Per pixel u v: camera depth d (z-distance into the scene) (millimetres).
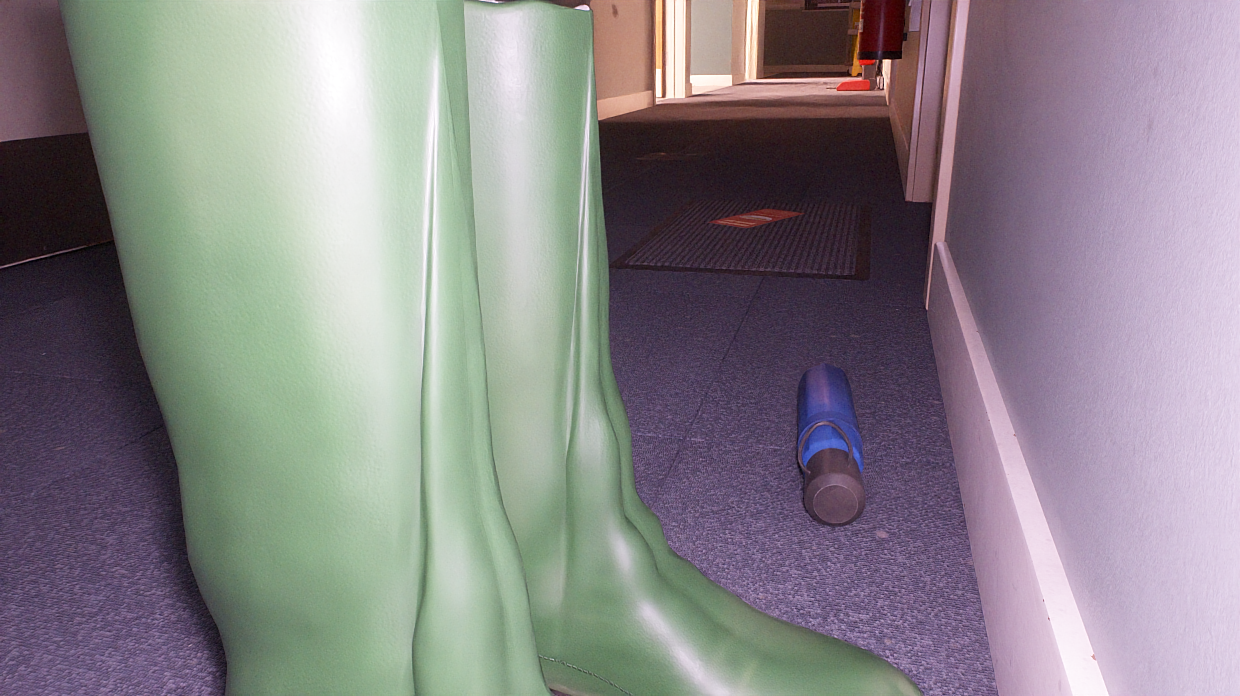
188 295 256
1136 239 345
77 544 642
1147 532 308
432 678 285
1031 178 574
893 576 588
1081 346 416
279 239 240
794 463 751
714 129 3937
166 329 267
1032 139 581
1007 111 697
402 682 290
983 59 877
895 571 594
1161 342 308
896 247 1557
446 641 281
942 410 856
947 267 993
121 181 258
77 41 250
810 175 2459
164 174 244
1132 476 328
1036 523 458
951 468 738
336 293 245
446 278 258
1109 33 408
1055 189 499
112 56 239
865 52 3236
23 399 919
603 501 416
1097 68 425
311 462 265
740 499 692
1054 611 387
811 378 817
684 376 955
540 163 360
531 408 398
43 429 844
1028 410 527
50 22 1521
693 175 2495
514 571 302
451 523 278
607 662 429
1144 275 332
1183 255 293
